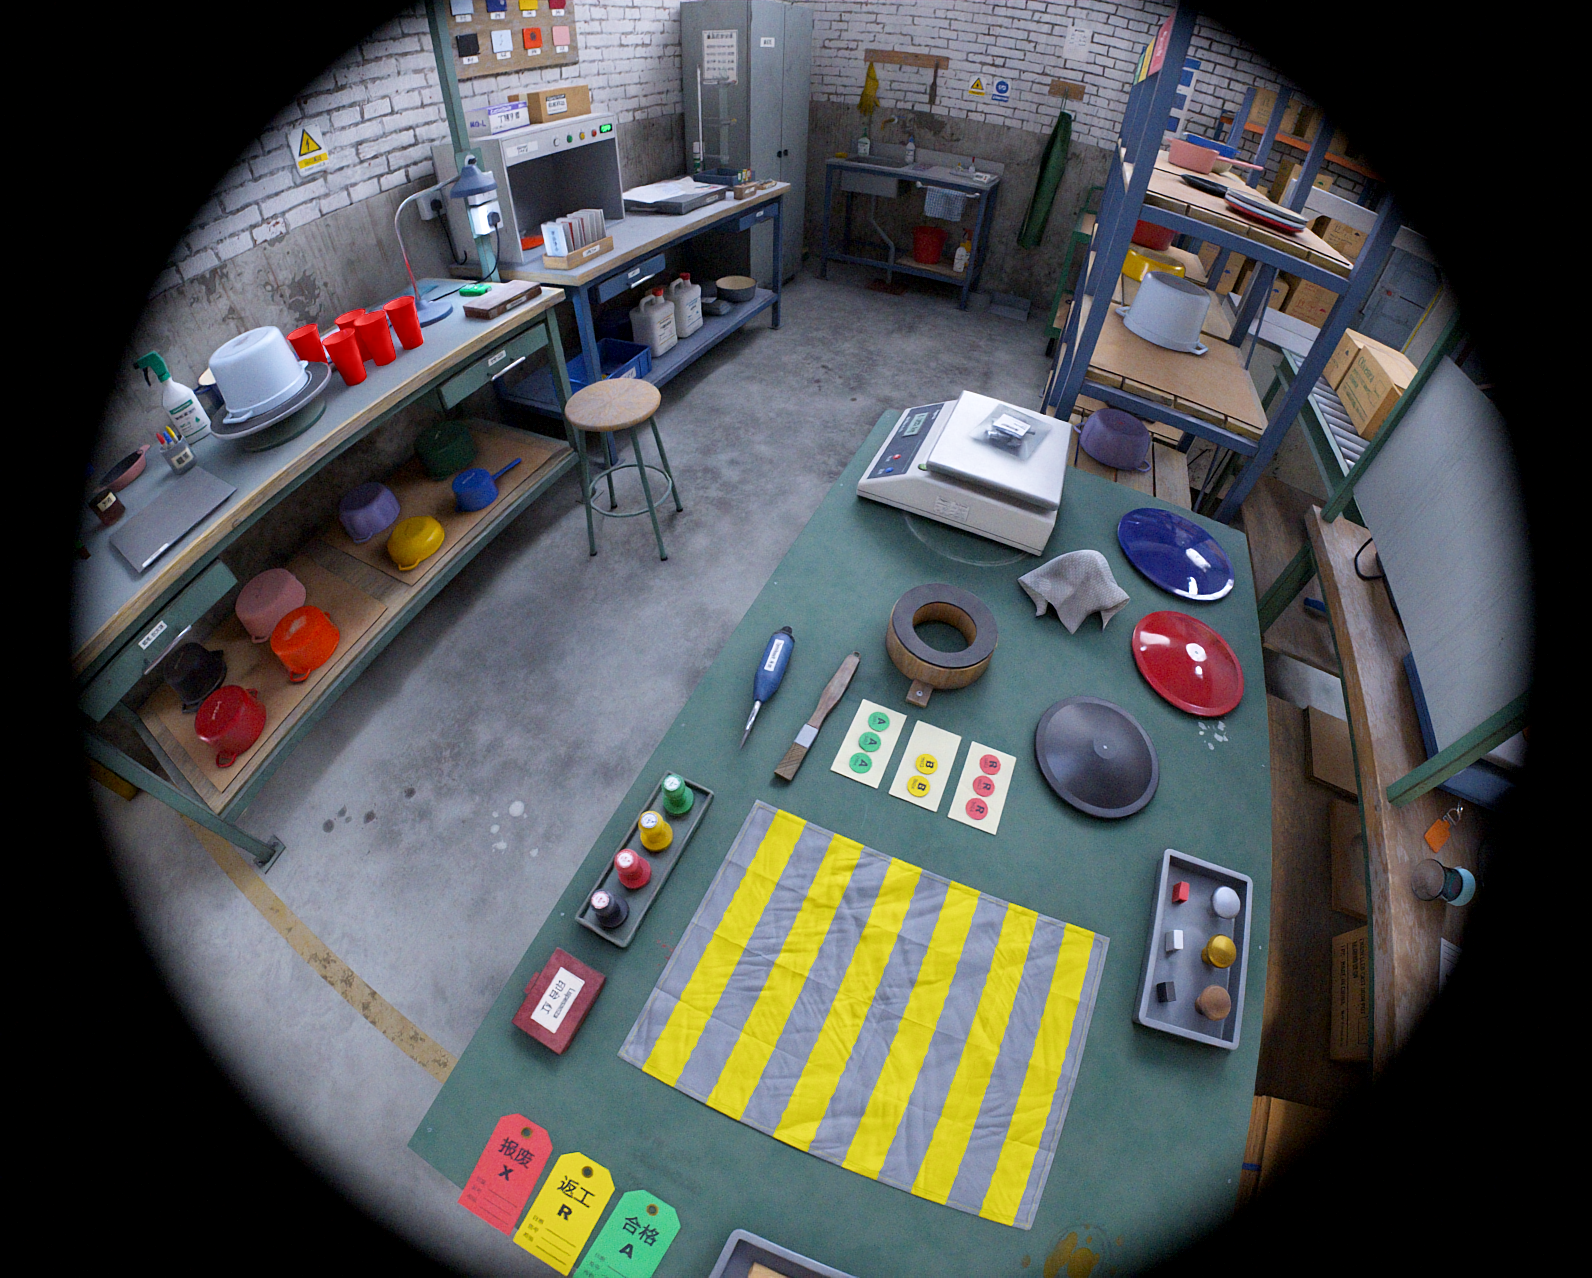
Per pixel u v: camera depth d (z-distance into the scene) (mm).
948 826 666
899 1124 465
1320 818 1241
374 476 2015
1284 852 1189
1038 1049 508
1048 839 656
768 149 2862
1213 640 835
